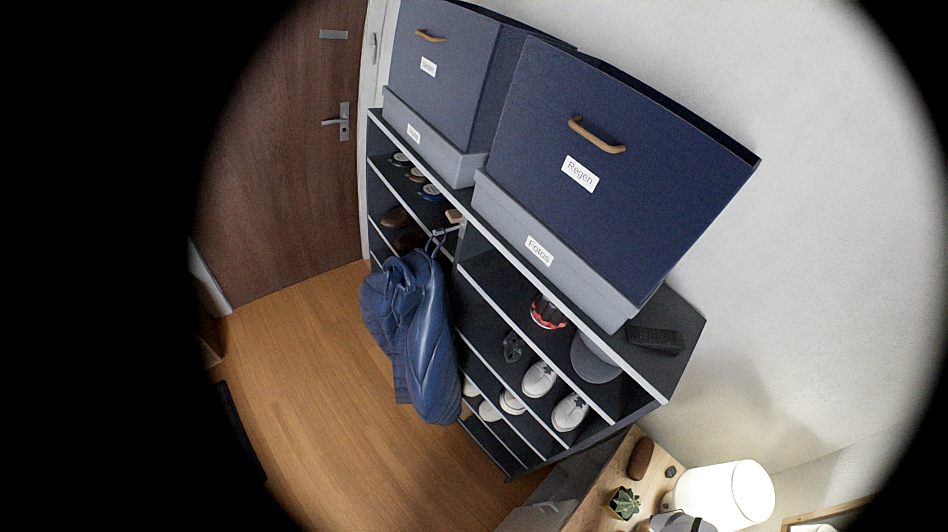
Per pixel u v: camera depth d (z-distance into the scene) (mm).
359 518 931
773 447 733
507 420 940
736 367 730
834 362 571
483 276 754
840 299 530
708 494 605
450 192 668
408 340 668
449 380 769
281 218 1207
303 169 1162
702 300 728
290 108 942
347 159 1326
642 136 394
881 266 462
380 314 727
